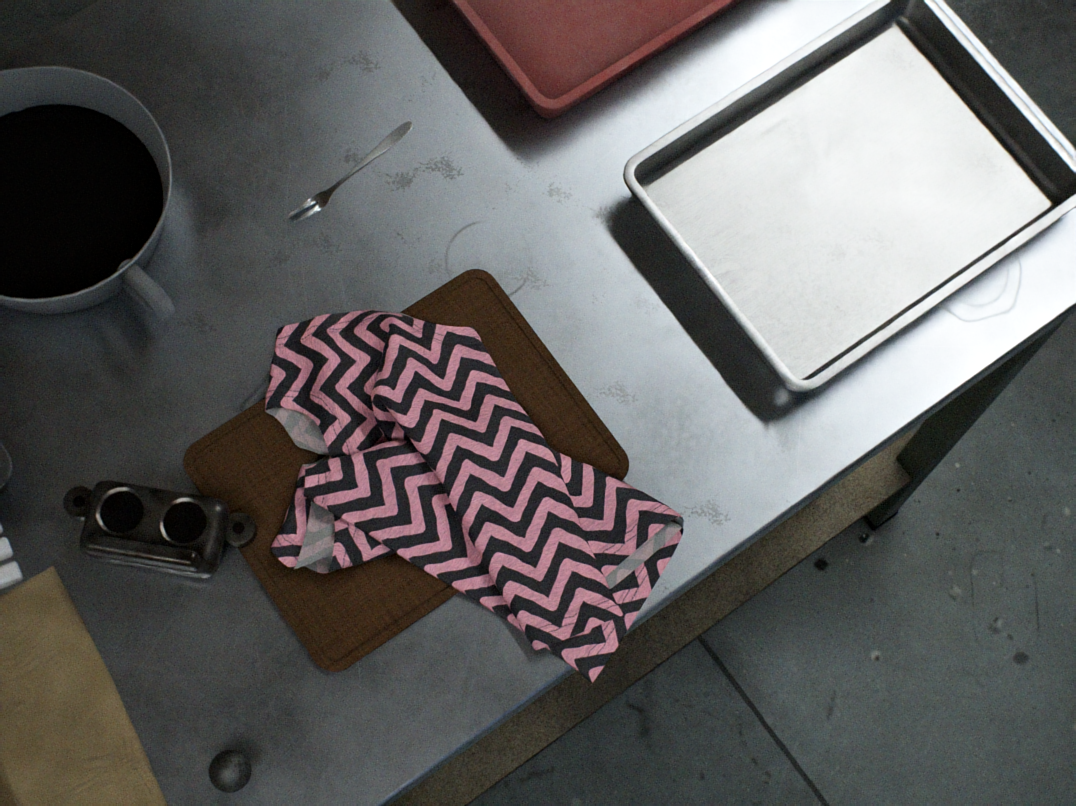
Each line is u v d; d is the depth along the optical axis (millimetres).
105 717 1399
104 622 1425
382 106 1585
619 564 1461
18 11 2583
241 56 1593
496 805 2263
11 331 1499
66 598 1428
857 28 1605
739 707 2321
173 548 1397
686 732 2307
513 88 1599
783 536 2169
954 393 1533
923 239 1570
